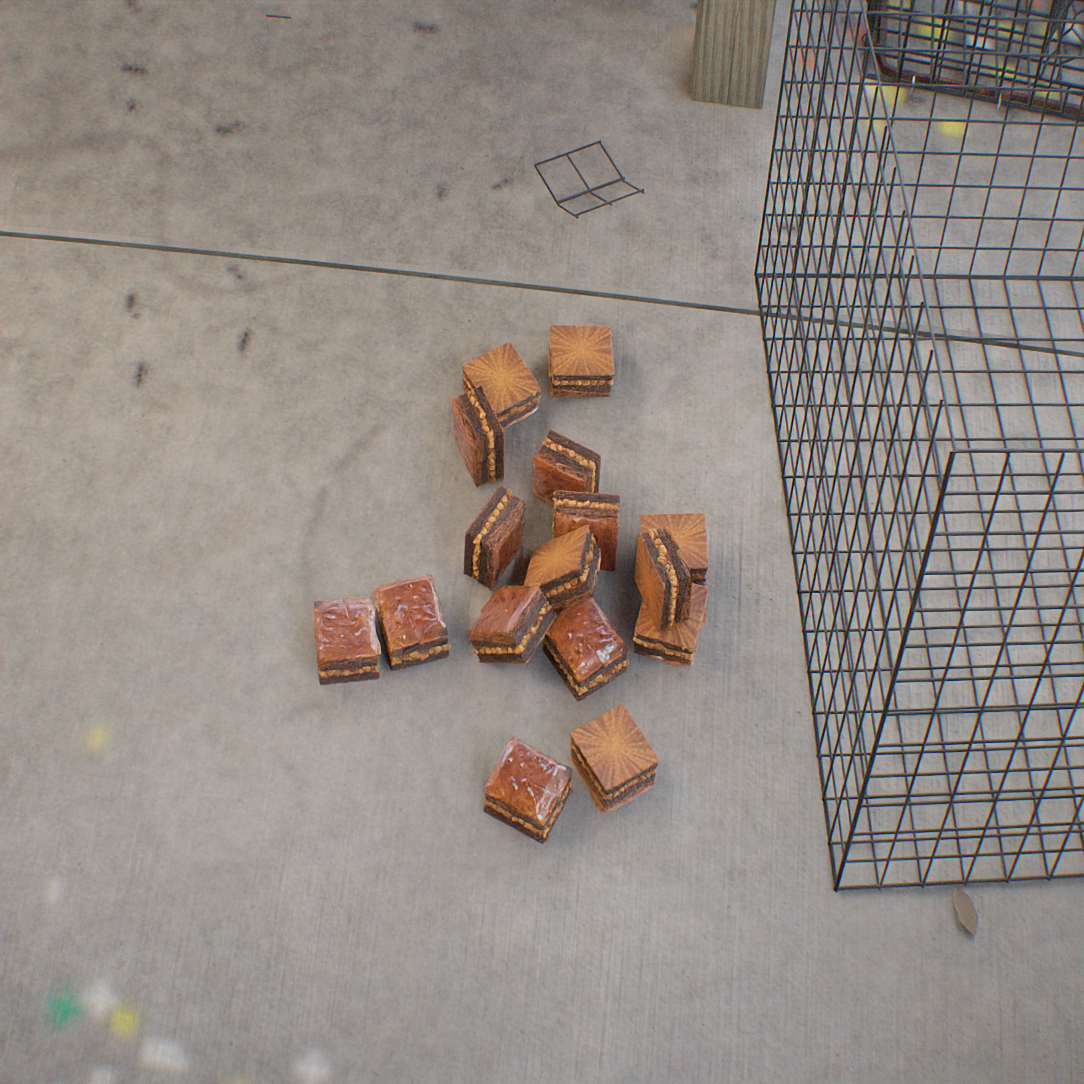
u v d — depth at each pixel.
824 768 1.765
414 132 2.180
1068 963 1.665
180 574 1.855
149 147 2.158
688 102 2.221
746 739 1.779
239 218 2.103
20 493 1.899
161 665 1.801
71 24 2.266
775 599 1.862
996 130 2.219
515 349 1.968
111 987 1.628
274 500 1.905
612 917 1.681
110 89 2.207
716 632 1.840
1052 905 1.695
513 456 1.942
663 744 1.774
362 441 1.946
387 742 1.766
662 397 1.988
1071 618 1.860
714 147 2.183
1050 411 1.997
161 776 1.739
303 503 1.904
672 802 1.743
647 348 2.022
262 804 1.728
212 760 1.749
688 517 1.865
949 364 2.026
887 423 1.981
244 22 2.272
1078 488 1.945
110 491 1.904
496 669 1.811
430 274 2.075
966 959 1.666
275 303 2.039
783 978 1.654
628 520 1.906
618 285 2.067
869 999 1.645
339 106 2.199
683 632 1.798
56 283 2.046
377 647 1.781
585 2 2.308
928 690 1.812
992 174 1.992
